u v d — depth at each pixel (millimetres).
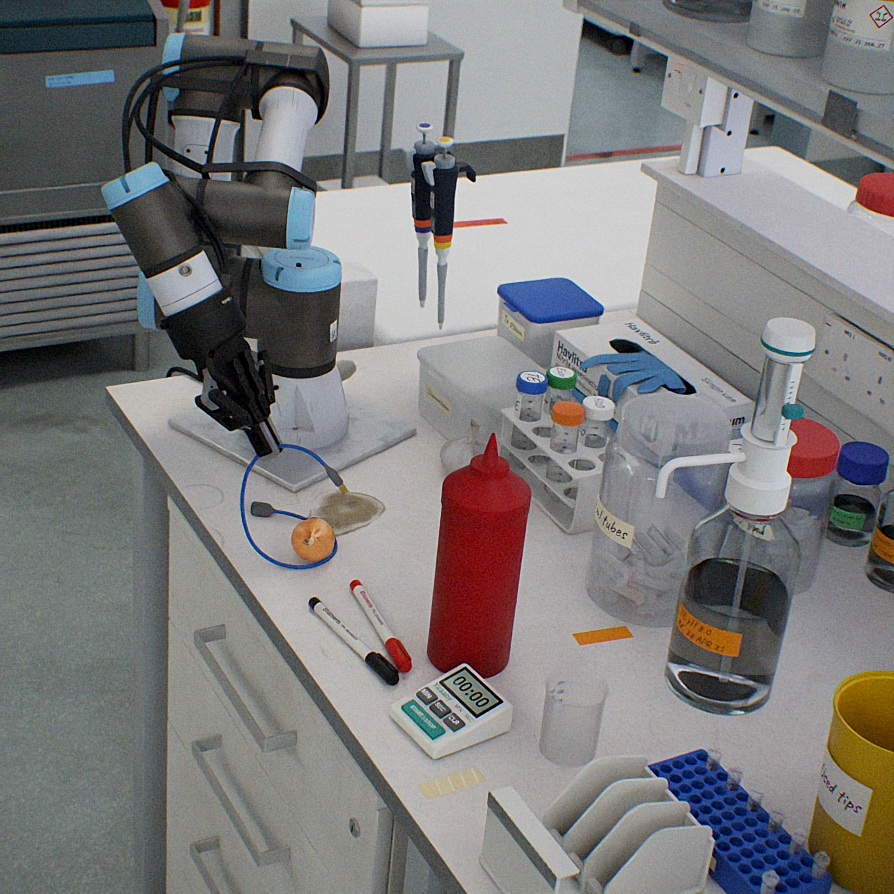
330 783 1603
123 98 3588
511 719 1456
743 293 2069
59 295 3737
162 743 2207
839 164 5554
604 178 2891
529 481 1847
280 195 1658
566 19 4702
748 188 2110
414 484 1830
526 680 1533
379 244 2537
